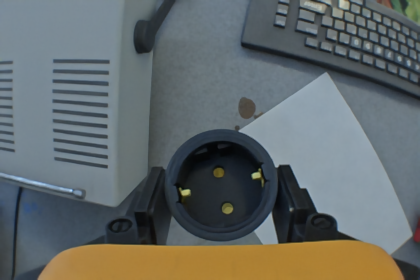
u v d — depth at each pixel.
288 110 0.412
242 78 0.420
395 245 0.390
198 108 0.428
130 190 0.363
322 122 0.406
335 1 0.389
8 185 0.469
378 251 0.069
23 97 0.311
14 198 0.468
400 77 0.372
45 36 0.289
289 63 0.412
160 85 0.434
